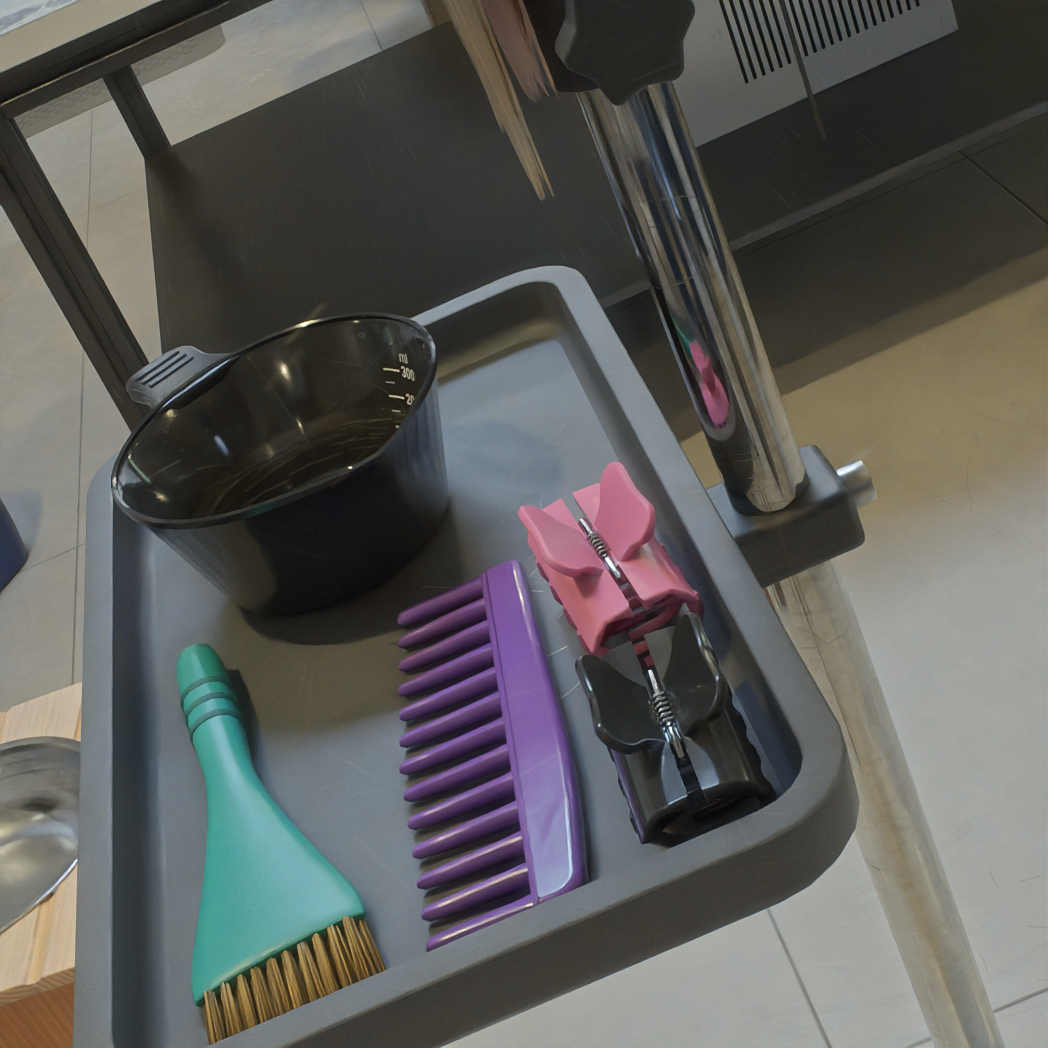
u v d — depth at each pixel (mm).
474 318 794
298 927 533
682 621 526
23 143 1620
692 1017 1368
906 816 720
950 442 1823
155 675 687
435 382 675
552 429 726
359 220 2209
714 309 597
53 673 2097
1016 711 1497
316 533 646
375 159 2353
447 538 690
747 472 631
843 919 1390
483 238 2036
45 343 2911
